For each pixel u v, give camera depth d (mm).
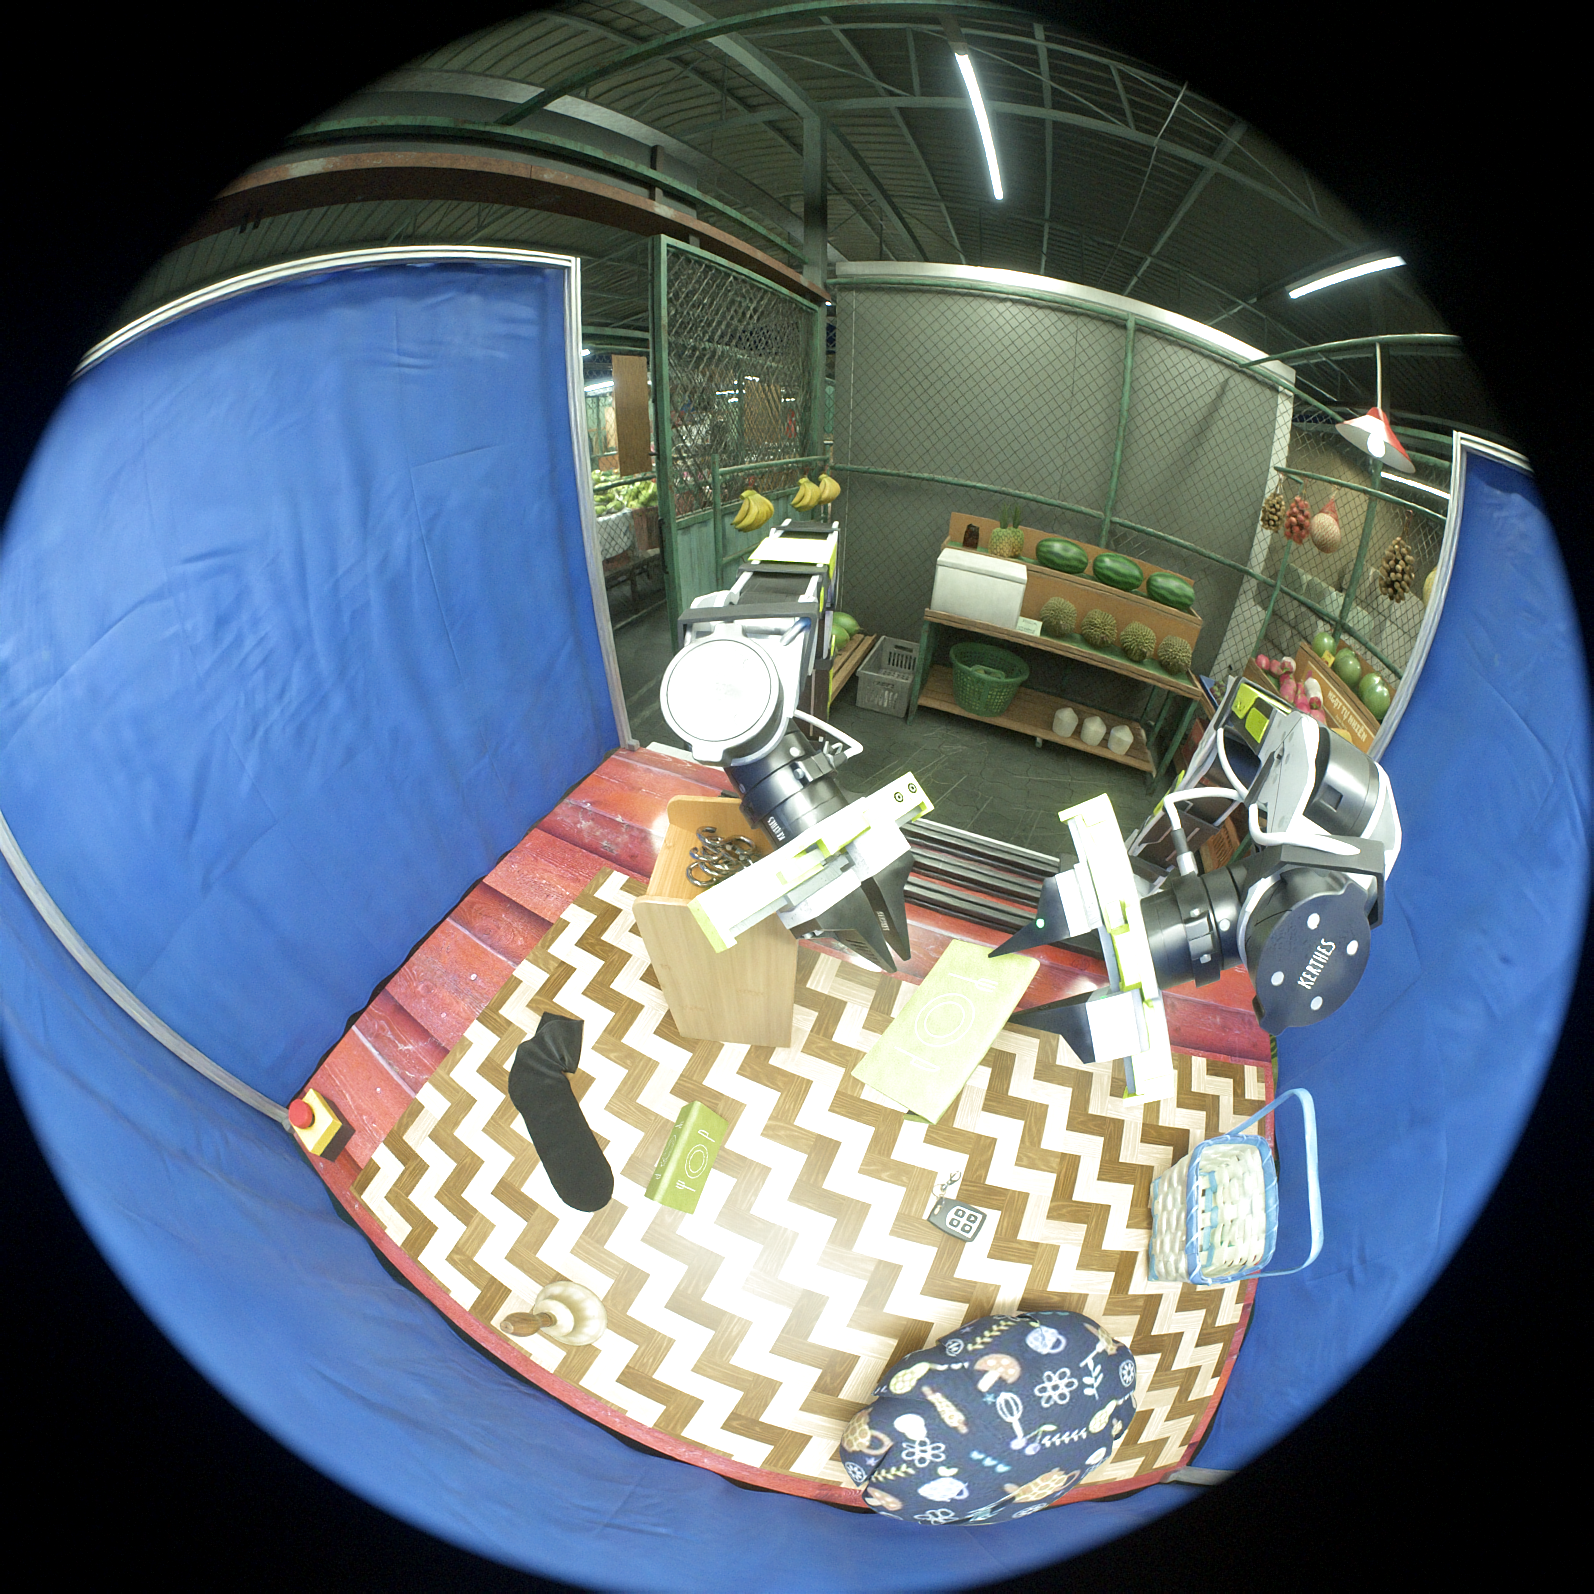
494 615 650
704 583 1816
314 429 287
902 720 2556
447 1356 187
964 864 761
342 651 443
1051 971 638
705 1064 552
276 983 403
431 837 653
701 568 1763
